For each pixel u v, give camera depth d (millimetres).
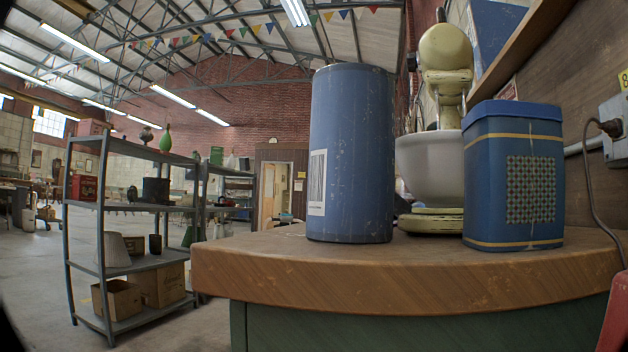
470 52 448
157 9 9268
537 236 235
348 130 337
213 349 1581
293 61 12463
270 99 12871
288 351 248
